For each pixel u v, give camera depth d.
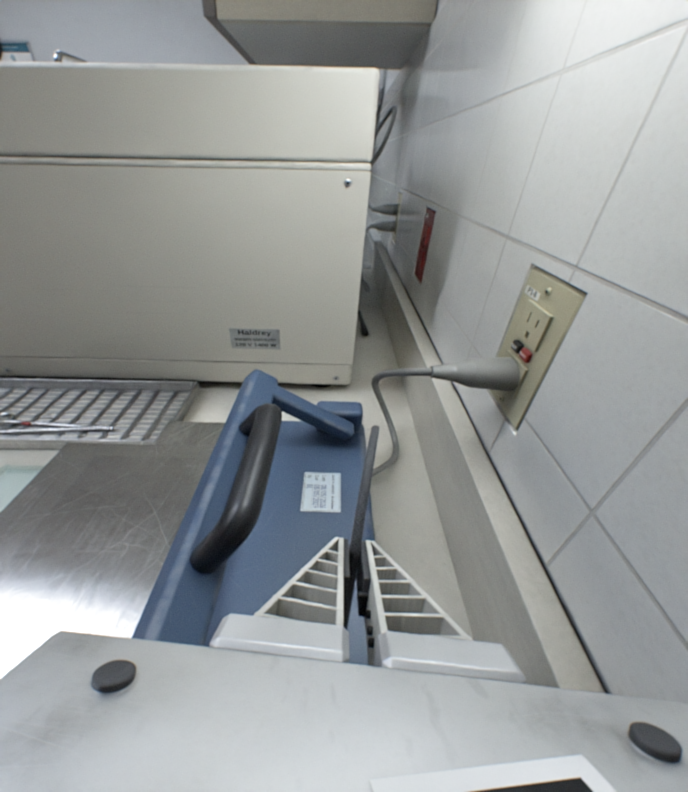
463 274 0.396
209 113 0.359
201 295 0.481
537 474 0.241
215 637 0.084
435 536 0.362
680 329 0.146
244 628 0.087
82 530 0.303
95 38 2.369
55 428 0.491
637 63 0.174
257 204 0.410
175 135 0.371
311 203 0.408
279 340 0.521
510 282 0.289
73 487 0.342
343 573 0.127
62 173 0.395
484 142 0.355
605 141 0.192
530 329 0.253
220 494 0.237
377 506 0.391
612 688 0.173
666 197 0.155
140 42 2.377
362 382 0.608
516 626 0.223
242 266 0.455
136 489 0.341
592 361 0.195
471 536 0.296
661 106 0.160
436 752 0.057
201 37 2.356
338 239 0.432
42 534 0.299
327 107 0.354
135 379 0.603
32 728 0.055
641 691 0.157
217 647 0.082
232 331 0.514
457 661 0.082
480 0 0.385
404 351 0.603
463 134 0.418
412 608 0.113
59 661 0.068
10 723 0.056
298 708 0.063
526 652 0.211
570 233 0.218
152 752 0.053
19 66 0.340
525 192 0.273
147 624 0.169
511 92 0.303
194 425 0.429
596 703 0.070
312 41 0.709
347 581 0.125
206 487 0.238
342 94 0.347
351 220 0.419
